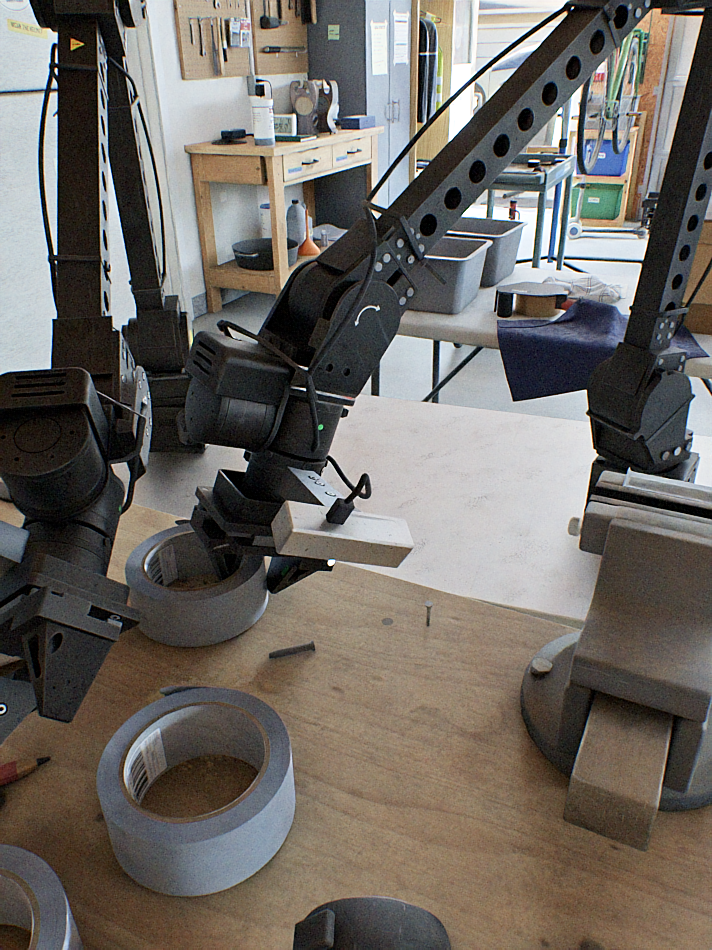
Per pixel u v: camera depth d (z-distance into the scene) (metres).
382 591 0.638
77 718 0.521
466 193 0.553
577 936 0.387
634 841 0.391
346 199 5.062
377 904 0.334
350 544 0.474
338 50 4.650
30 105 2.144
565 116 4.579
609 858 0.424
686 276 0.729
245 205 4.502
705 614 0.455
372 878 0.416
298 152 3.953
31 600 0.386
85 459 0.435
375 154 4.746
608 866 0.420
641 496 0.507
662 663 0.429
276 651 0.567
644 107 6.148
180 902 0.406
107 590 0.445
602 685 0.432
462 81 6.346
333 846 0.433
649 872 0.416
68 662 0.387
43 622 0.379
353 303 0.496
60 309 0.553
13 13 2.039
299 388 0.545
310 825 0.445
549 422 1.080
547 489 0.916
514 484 0.928
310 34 4.683
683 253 0.729
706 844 0.430
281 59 4.483
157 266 0.889
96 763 0.487
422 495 0.908
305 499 0.516
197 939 0.389
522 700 0.516
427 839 0.436
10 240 2.175
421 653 0.571
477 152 0.544
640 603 0.470
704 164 0.697
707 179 0.687
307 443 0.555
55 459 0.423
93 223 0.576
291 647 0.570
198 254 4.204
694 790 0.447
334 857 0.427
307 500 0.513
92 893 0.412
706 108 0.656
